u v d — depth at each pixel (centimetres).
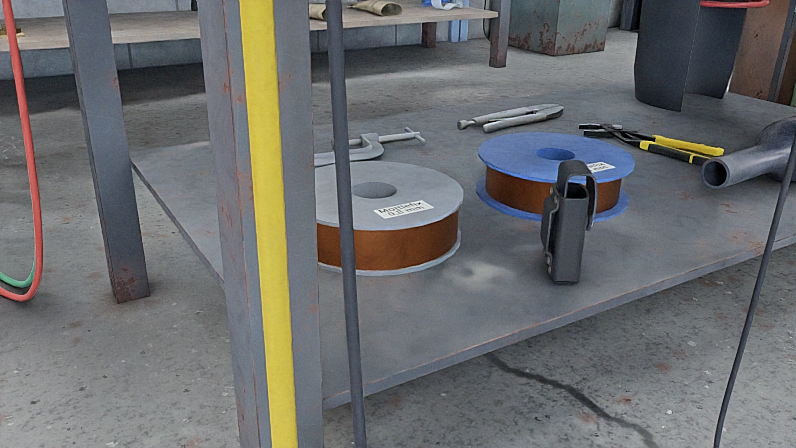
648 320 107.8
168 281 116.6
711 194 93.4
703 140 116.2
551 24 307.9
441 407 87.9
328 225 69.5
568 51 314.3
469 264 73.4
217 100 41.3
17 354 96.8
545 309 65.3
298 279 45.7
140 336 101.4
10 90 236.4
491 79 265.3
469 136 116.1
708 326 106.5
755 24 172.6
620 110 133.5
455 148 109.9
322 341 59.8
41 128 196.3
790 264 126.3
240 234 42.7
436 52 315.6
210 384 91.4
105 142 99.9
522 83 259.8
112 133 99.9
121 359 96.2
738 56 179.5
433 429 84.1
